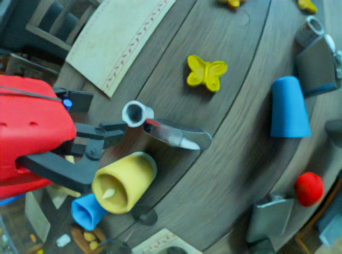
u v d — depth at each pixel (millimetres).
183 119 237
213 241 166
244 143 182
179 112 242
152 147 257
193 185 211
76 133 88
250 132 179
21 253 860
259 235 111
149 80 275
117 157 289
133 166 186
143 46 289
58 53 1239
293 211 99
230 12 206
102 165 305
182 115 238
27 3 654
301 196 79
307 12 103
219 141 203
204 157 211
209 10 228
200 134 139
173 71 255
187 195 213
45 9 472
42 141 58
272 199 124
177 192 222
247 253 120
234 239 147
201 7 237
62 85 418
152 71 277
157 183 242
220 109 209
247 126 183
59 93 134
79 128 92
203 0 235
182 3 259
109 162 297
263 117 170
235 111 196
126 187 143
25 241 1105
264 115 169
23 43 858
